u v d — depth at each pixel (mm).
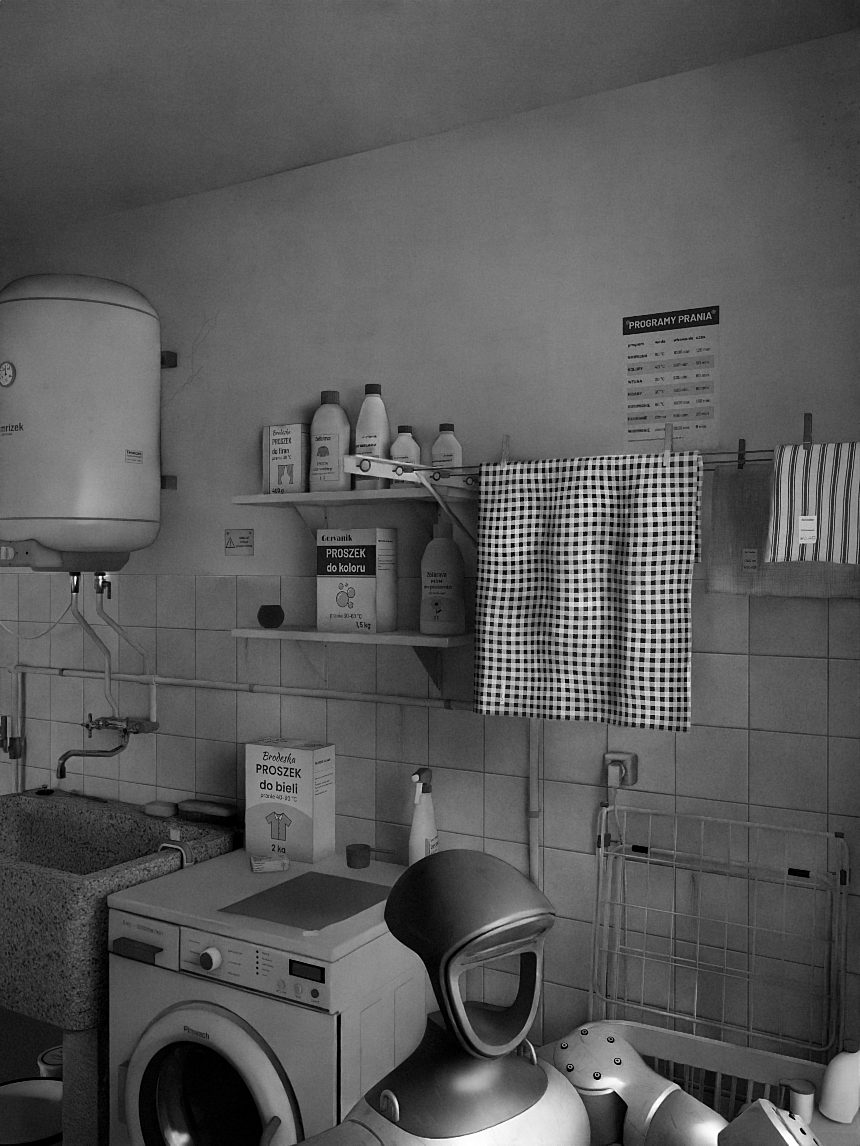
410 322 2515
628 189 2227
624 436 2232
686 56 2097
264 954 1974
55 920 2299
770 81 2073
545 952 2334
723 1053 1933
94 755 2831
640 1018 2118
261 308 2757
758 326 2086
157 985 2132
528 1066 876
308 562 2679
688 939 2165
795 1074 1869
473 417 2426
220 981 2031
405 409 2523
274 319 2735
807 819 2040
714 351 2131
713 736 2136
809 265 2035
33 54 2092
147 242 2976
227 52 2083
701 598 2148
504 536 1829
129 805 2974
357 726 2600
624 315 2233
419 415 2503
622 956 2240
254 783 2507
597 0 1889
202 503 2869
